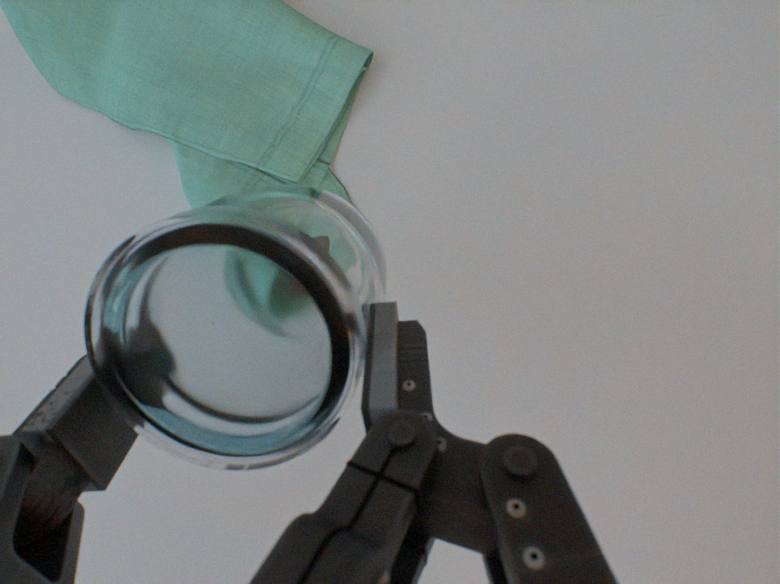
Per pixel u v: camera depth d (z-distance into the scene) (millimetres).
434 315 223
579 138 228
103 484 95
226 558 218
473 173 232
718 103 222
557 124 230
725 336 206
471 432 213
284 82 236
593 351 212
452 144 235
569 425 208
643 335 210
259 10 232
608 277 216
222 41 237
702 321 208
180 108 231
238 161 227
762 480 196
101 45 247
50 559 81
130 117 238
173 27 236
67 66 249
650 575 196
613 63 231
